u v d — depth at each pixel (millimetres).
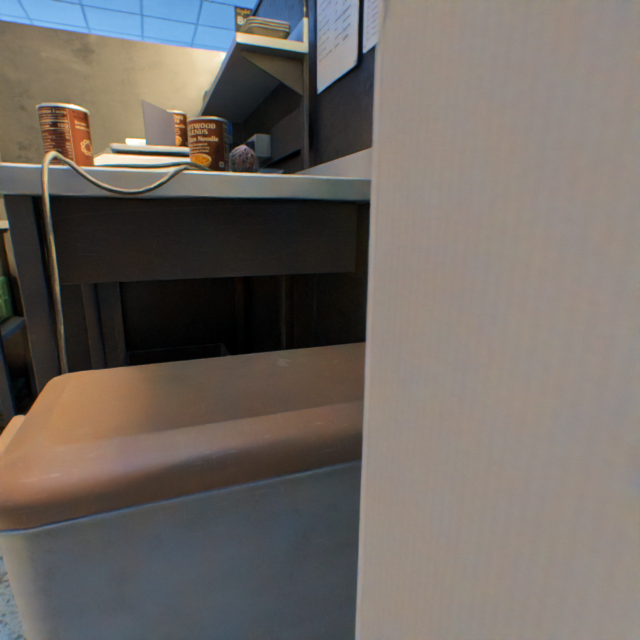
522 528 157
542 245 138
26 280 549
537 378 145
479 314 168
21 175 512
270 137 1355
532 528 153
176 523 369
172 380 501
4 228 1574
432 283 195
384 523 261
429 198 191
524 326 148
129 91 1639
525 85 139
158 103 1682
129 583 369
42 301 561
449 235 181
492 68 151
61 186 529
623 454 120
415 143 197
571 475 136
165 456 355
